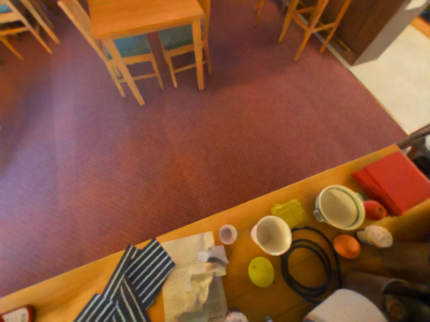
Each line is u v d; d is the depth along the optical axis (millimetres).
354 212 528
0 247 1310
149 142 1685
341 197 558
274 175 1570
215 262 491
